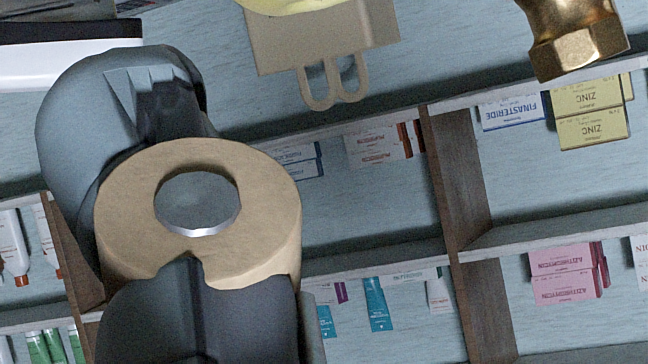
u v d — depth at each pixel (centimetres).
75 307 232.3
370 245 225.9
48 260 242.3
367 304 222.4
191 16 228.2
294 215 8.9
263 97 226.6
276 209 8.9
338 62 218.4
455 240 195.9
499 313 212.1
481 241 201.8
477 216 207.4
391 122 194.8
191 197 9.0
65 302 256.9
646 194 201.9
